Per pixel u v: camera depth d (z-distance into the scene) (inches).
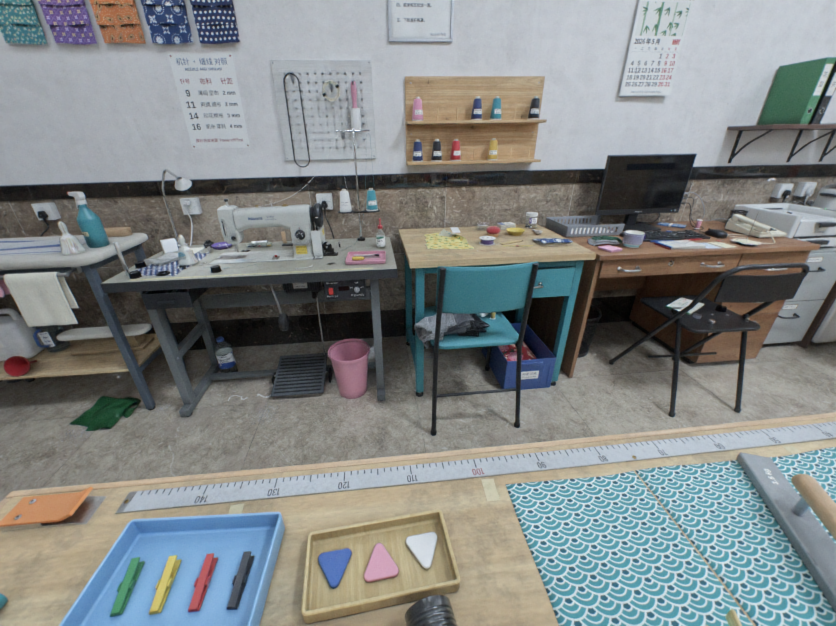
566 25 68.42
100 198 72.84
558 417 66.50
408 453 59.43
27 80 63.58
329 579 14.94
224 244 72.03
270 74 67.08
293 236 62.28
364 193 77.90
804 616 13.67
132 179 72.59
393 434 63.36
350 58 67.26
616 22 69.02
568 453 21.11
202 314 75.30
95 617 13.99
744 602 14.15
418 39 66.61
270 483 19.58
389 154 75.58
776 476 18.66
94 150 69.59
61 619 14.03
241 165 73.56
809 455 20.63
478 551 16.20
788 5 70.63
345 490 19.13
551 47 69.82
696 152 82.16
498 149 76.89
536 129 75.85
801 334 85.20
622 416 66.41
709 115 78.72
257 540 16.70
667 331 86.14
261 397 73.24
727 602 14.17
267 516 16.88
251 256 64.84
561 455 20.98
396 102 71.36
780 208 84.46
